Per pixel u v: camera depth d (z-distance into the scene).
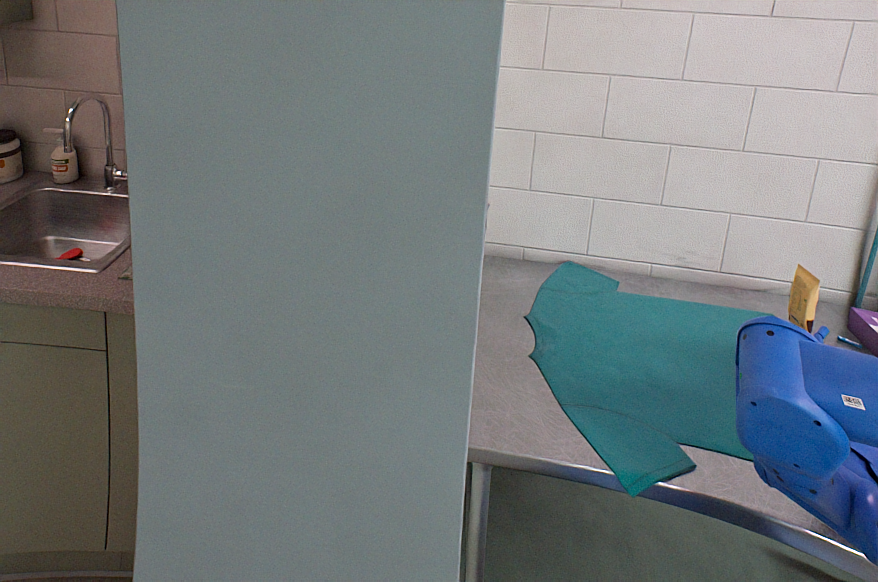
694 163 1.828
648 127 1.821
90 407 1.605
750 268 1.882
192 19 0.324
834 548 1.188
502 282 1.828
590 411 1.363
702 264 1.900
